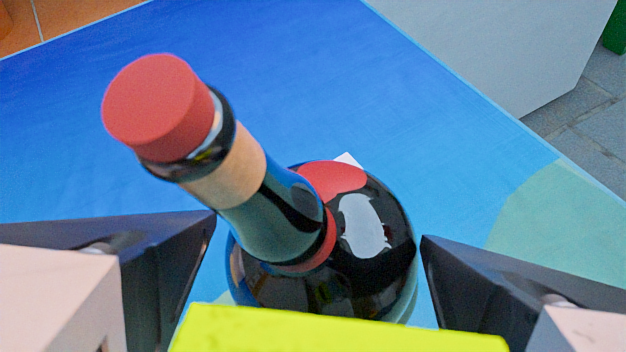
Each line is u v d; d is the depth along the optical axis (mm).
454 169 287
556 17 1148
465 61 1086
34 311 51
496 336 76
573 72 1417
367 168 298
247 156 64
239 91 366
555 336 58
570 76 1427
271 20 421
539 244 248
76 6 735
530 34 1144
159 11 461
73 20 709
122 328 66
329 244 109
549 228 253
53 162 346
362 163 301
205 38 419
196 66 395
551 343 59
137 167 330
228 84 373
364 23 397
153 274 80
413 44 369
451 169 287
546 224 255
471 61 1099
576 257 241
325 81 357
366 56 369
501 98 1307
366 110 331
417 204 275
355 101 338
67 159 346
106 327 61
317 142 319
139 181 321
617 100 1463
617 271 233
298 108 343
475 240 255
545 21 1136
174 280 91
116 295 63
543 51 1235
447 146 299
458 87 331
